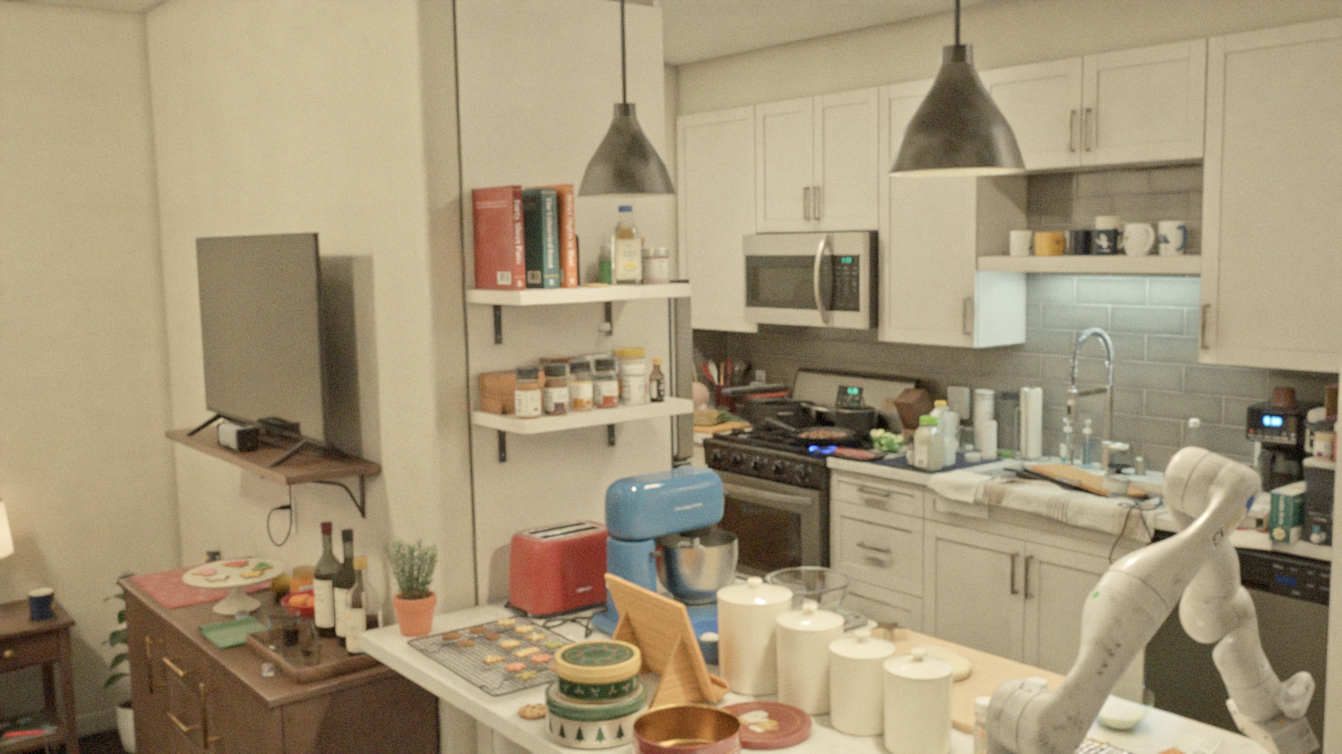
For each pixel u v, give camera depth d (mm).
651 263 3038
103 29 4404
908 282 4978
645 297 2971
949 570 4554
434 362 2906
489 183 2960
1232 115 3866
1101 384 4679
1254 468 4234
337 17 3155
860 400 5538
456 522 2974
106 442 4519
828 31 5139
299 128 3419
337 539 3455
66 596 4474
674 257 6140
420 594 2825
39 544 4403
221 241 3603
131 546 4603
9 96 4233
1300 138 3707
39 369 4359
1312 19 3668
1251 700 1853
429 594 2852
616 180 2542
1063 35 4339
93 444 4491
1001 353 5034
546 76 3037
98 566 4535
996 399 5074
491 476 3027
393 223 2998
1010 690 1533
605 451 3241
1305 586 3507
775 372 6131
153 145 4542
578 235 3134
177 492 4685
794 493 5091
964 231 4726
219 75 3905
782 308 5444
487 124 2944
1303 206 3717
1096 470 4608
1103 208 4608
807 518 5042
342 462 3197
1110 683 1518
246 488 4041
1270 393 4168
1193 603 1823
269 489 3865
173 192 4399
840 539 4989
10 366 4300
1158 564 1562
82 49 4366
